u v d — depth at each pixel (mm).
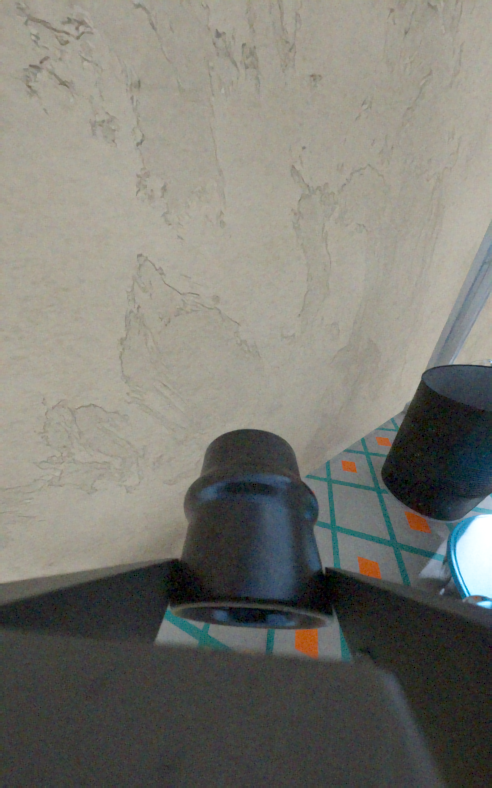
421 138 253
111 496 277
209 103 153
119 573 51
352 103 199
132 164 148
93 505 269
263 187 195
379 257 313
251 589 65
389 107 217
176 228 177
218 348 251
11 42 108
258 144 178
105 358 197
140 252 173
